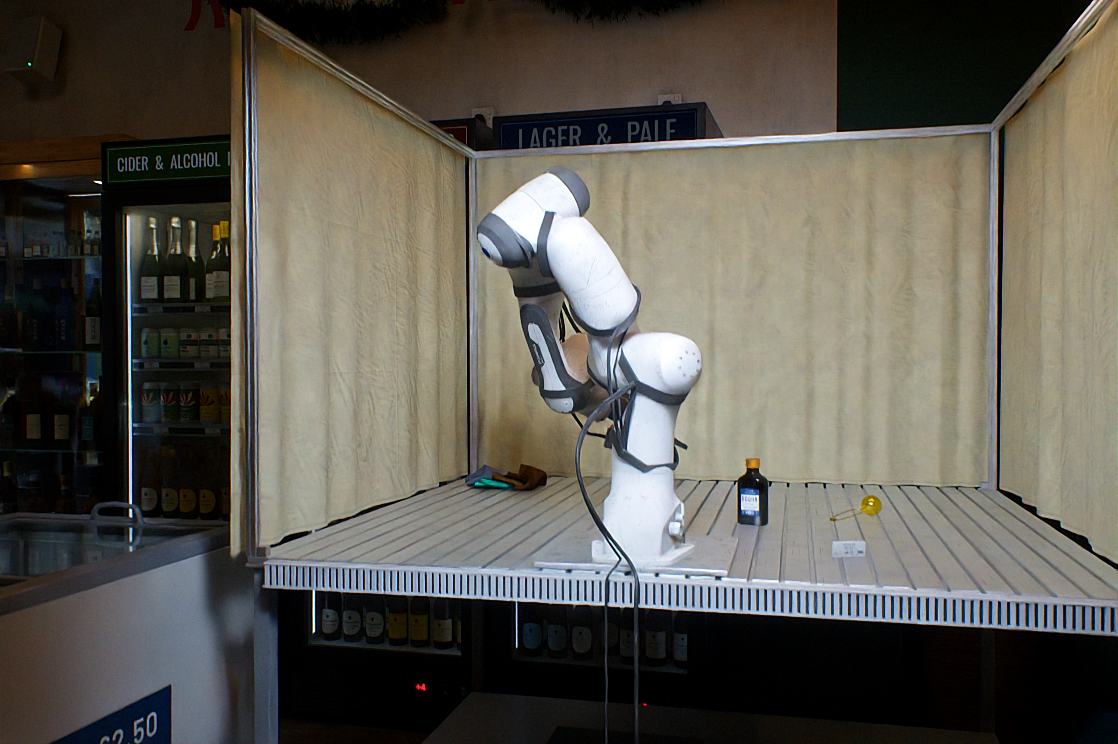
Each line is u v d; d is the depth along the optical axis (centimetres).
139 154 359.0
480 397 309.7
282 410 200.0
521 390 307.7
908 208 281.1
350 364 228.0
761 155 289.6
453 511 234.7
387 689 337.4
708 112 312.3
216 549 202.0
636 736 159.3
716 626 334.7
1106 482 179.5
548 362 195.8
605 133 314.1
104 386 363.9
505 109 396.8
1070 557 182.8
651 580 162.9
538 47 392.9
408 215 262.1
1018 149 260.4
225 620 204.6
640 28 382.2
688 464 296.5
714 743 264.3
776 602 158.2
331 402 221.1
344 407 225.8
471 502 249.3
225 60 429.6
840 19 362.9
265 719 182.9
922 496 259.1
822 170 286.7
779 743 264.4
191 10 433.5
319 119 213.6
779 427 290.1
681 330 296.5
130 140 360.3
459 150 294.7
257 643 183.1
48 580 160.8
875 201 283.0
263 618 182.8
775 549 187.6
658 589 162.4
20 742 154.2
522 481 277.8
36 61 433.3
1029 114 241.5
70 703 164.0
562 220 172.1
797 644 324.1
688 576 170.1
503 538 199.4
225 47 429.5
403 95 408.2
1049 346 224.1
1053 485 223.1
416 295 270.0
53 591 160.3
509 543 194.0
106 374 363.7
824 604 156.8
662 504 175.9
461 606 329.2
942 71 354.1
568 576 166.0
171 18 436.2
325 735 332.3
